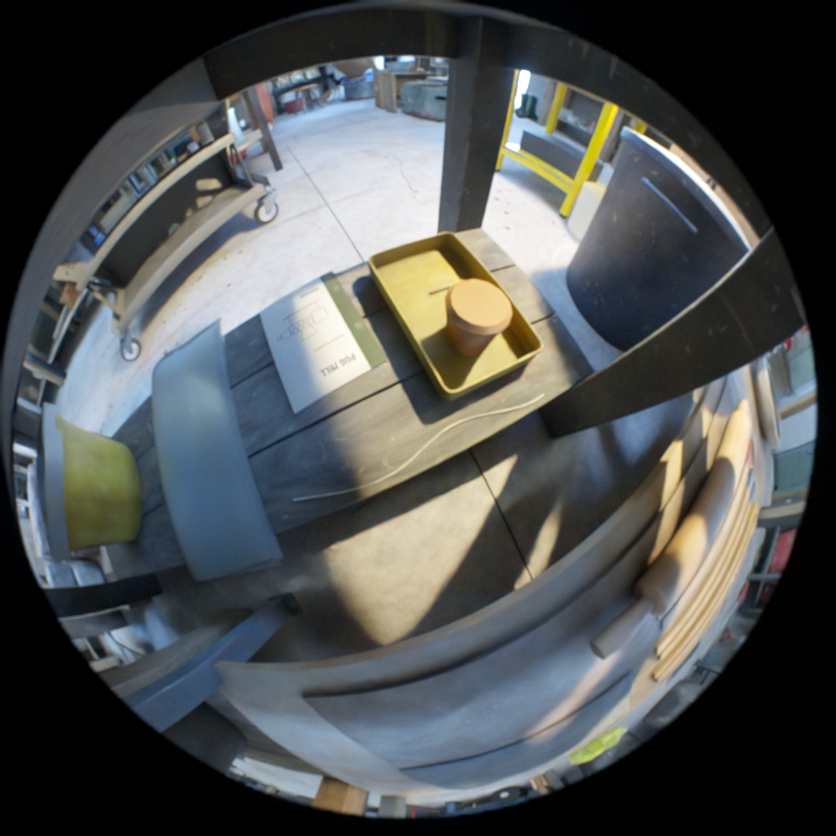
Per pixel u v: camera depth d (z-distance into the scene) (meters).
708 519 0.106
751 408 0.200
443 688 0.126
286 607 0.351
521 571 0.383
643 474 0.414
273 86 1.040
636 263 0.284
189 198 0.480
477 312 0.267
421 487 0.429
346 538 0.407
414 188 0.653
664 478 0.173
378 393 0.347
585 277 0.442
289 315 0.367
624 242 0.283
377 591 0.381
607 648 0.094
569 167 0.464
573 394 0.335
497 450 0.442
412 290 0.372
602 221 0.317
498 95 0.133
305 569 0.391
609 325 0.448
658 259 0.232
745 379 0.221
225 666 0.128
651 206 0.175
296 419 0.328
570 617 0.139
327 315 0.364
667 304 0.278
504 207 0.626
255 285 0.554
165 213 0.437
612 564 0.157
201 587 0.363
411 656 0.145
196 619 0.333
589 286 0.440
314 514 0.297
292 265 0.565
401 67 0.589
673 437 0.431
